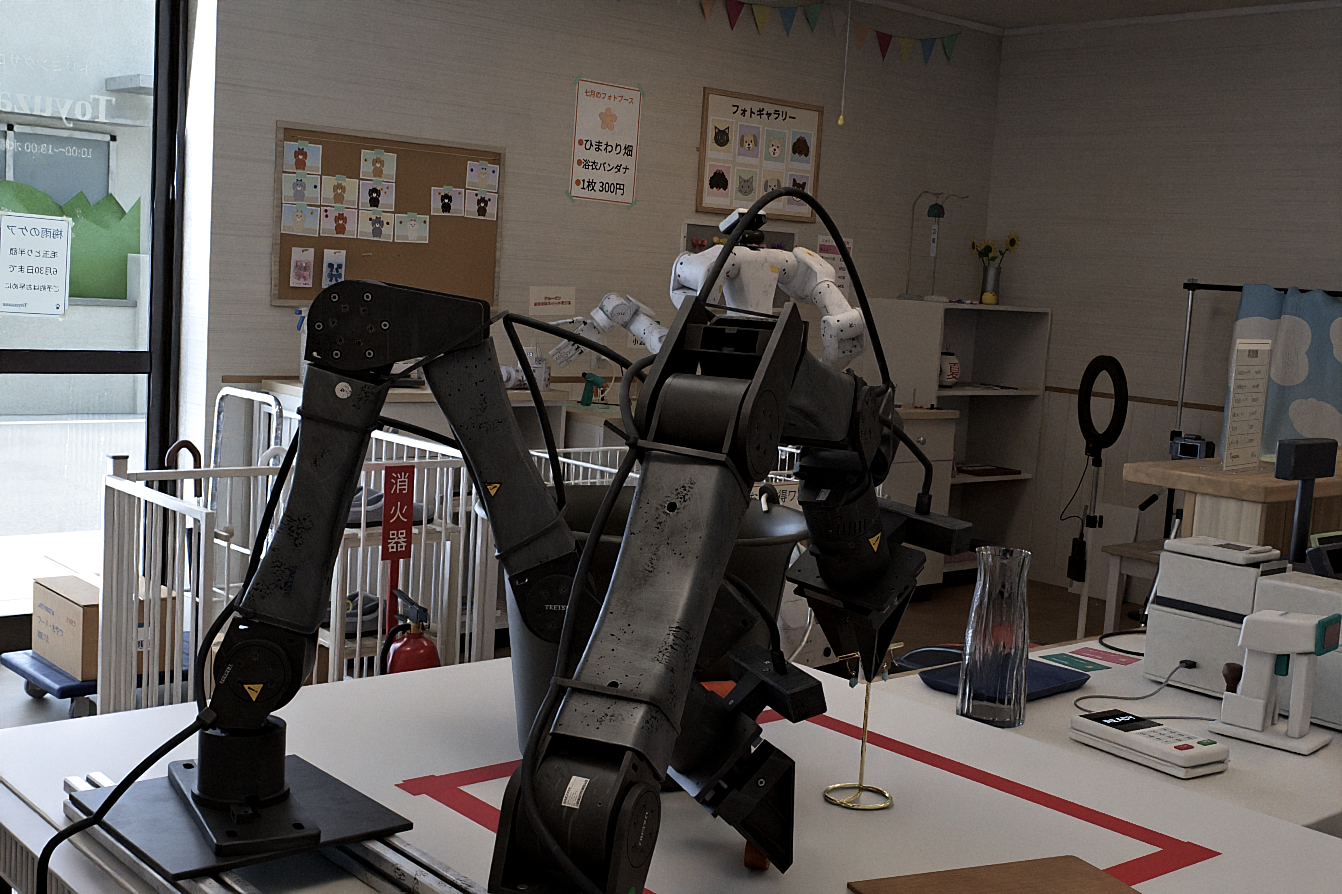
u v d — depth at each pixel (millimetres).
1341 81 5811
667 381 995
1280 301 5814
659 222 5779
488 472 1133
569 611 921
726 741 1186
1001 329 6970
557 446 5108
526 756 871
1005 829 1348
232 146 4650
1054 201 6774
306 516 1129
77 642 4002
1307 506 2213
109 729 1466
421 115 5060
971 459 7116
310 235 4843
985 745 1592
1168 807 1434
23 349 4555
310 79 4788
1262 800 1615
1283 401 5765
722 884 1187
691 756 1180
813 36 6181
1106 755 1738
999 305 6697
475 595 3850
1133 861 1290
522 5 5262
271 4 4675
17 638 4646
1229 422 2479
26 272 4537
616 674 905
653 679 897
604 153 5566
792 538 1367
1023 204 6896
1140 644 2307
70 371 4649
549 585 1140
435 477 4797
